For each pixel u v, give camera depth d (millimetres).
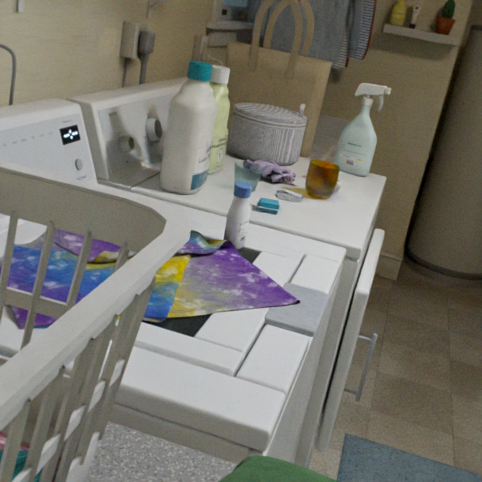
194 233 1203
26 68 1528
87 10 1724
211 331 922
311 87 2218
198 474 653
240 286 1075
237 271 1137
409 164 3587
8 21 1422
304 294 1098
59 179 632
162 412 765
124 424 785
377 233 1946
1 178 638
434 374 2831
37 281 647
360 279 1588
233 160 1896
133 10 1979
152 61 2211
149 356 838
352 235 1447
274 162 1843
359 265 1503
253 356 885
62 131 1340
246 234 1244
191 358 849
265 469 477
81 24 1713
